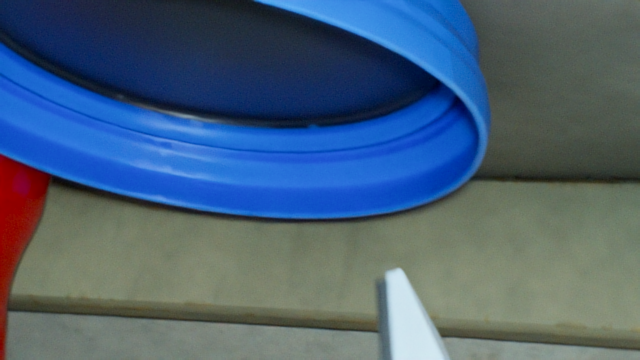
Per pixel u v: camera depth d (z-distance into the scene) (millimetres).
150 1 381
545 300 467
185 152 472
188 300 515
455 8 354
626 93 407
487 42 387
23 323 578
